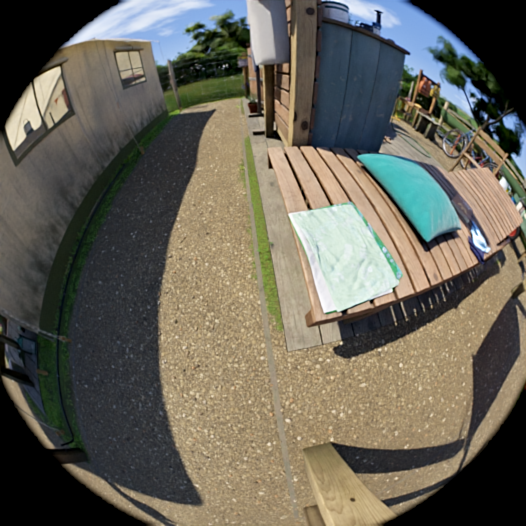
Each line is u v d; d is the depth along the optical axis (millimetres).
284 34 278
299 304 621
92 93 566
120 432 311
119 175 1249
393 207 430
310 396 457
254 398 462
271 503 185
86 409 316
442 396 333
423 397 367
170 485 196
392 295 301
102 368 462
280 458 332
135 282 683
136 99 1307
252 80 1579
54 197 571
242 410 439
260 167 1064
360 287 308
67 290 647
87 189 920
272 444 367
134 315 604
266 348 551
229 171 1063
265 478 277
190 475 259
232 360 531
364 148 694
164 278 692
